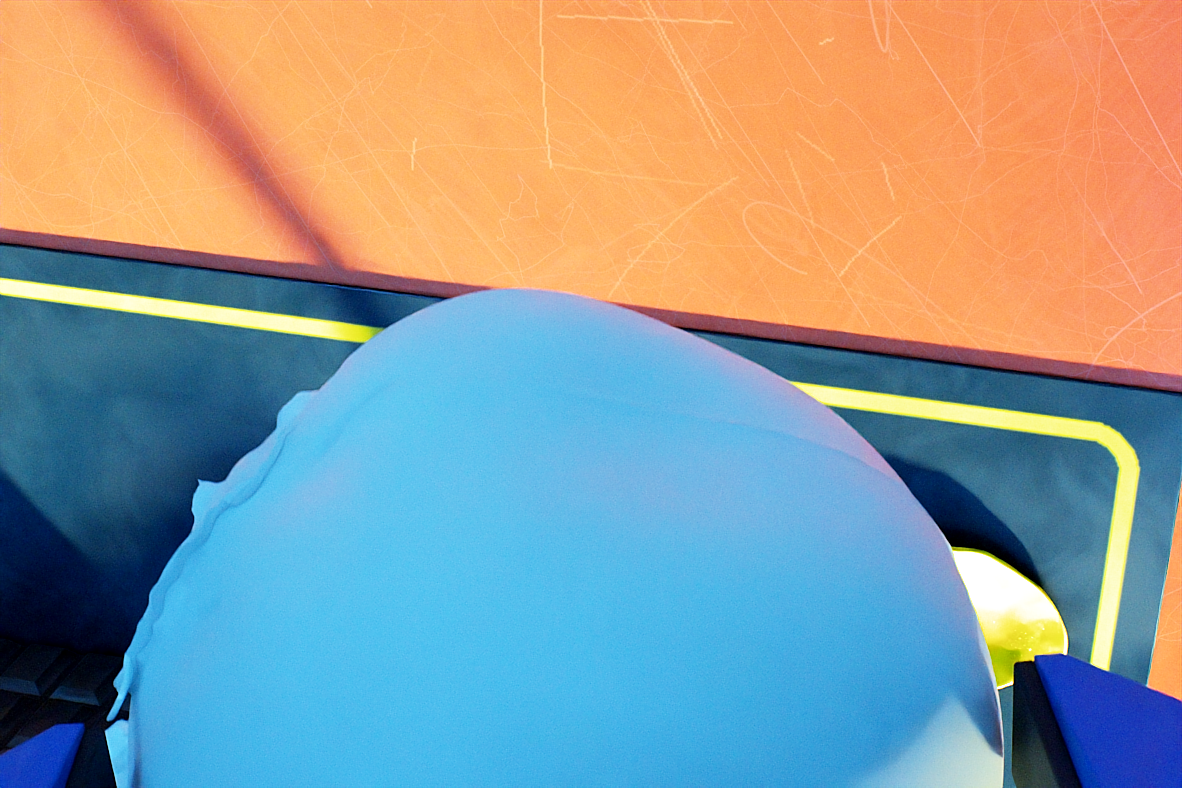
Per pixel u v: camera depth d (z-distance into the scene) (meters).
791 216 0.476
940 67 0.453
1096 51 0.441
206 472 0.547
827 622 0.181
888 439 0.490
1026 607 0.493
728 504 0.190
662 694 0.174
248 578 0.191
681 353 0.209
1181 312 0.460
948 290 0.473
